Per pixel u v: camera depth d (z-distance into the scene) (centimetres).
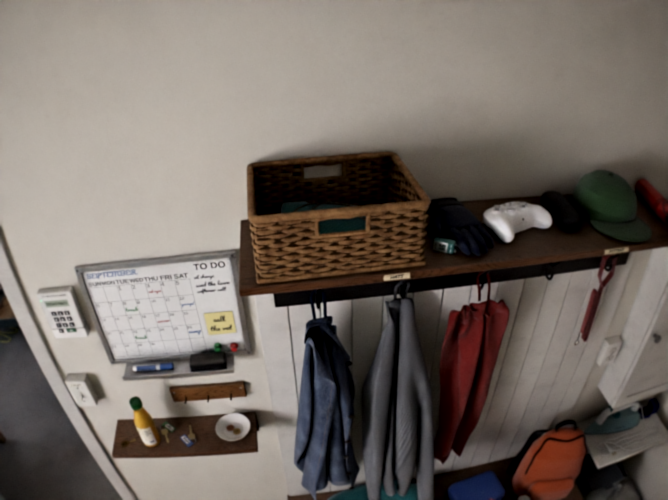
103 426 147.1
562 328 152.3
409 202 89.0
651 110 113.8
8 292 111.8
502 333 135.1
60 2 79.1
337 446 140.7
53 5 79.0
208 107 98.5
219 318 127.6
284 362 139.7
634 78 107.9
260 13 89.5
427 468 142.8
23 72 85.1
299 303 126.4
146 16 85.4
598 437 182.2
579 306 148.0
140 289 119.1
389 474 142.4
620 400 165.2
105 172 101.9
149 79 92.7
